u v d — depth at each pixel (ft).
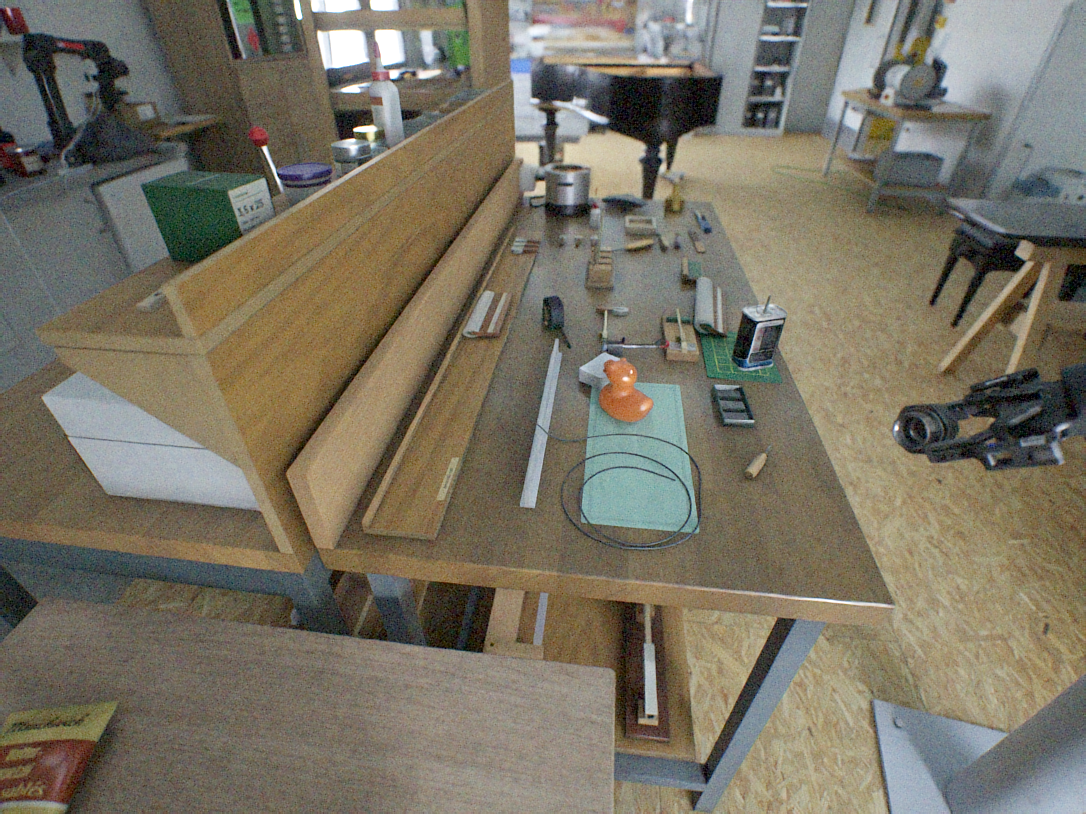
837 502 2.358
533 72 14.980
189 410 1.687
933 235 13.402
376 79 3.142
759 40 22.101
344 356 2.405
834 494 2.397
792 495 2.394
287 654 2.174
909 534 5.704
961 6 14.932
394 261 2.897
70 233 6.748
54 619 2.291
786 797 3.783
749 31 21.842
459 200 4.067
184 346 1.530
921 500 6.101
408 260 3.104
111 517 2.254
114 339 1.547
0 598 2.898
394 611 2.578
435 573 2.170
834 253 12.357
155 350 1.553
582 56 22.765
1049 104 12.336
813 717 4.221
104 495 2.358
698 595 2.041
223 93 10.113
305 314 2.059
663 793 3.814
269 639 2.227
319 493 2.009
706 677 4.491
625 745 3.544
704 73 13.665
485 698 2.035
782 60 23.532
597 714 1.987
